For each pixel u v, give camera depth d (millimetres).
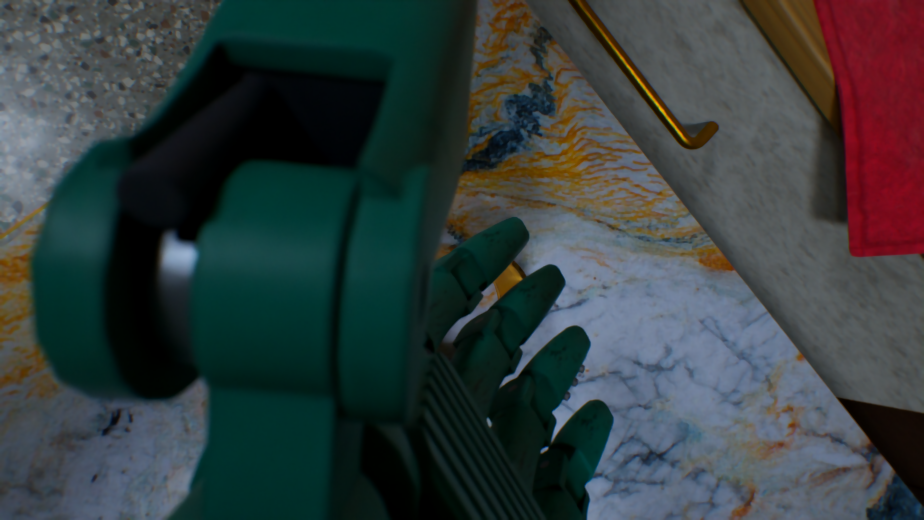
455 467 52
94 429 228
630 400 307
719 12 371
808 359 578
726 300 332
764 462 333
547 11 488
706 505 318
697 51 406
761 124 411
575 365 164
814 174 409
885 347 485
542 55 304
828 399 351
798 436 342
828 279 475
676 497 312
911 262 404
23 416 221
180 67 923
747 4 345
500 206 290
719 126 441
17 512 219
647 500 306
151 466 233
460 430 61
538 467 146
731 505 323
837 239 437
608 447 301
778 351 342
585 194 306
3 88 845
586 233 305
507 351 147
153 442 234
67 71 872
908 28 358
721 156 462
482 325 144
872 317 470
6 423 219
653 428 310
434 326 115
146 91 905
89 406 228
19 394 221
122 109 892
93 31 887
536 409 146
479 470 61
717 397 325
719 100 423
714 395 325
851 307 479
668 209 323
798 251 477
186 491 237
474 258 149
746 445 330
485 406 119
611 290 308
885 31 351
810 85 353
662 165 524
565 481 141
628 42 447
